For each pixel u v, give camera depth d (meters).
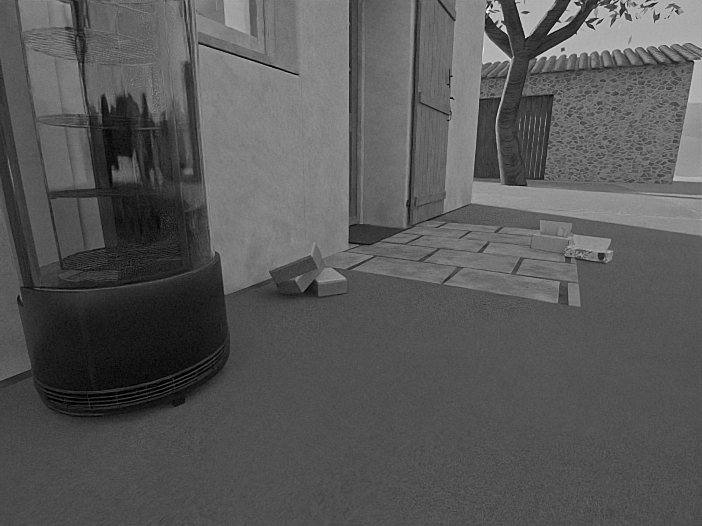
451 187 4.377
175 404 0.820
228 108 1.429
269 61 1.581
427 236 2.828
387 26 2.913
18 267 0.714
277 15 1.751
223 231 1.490
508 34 9.500
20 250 0.690
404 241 2.627
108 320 0.703
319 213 2.064
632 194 7.615
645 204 5.508
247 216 1.594
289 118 1.745
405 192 3.151
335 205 2.198
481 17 4.644
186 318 0.799
